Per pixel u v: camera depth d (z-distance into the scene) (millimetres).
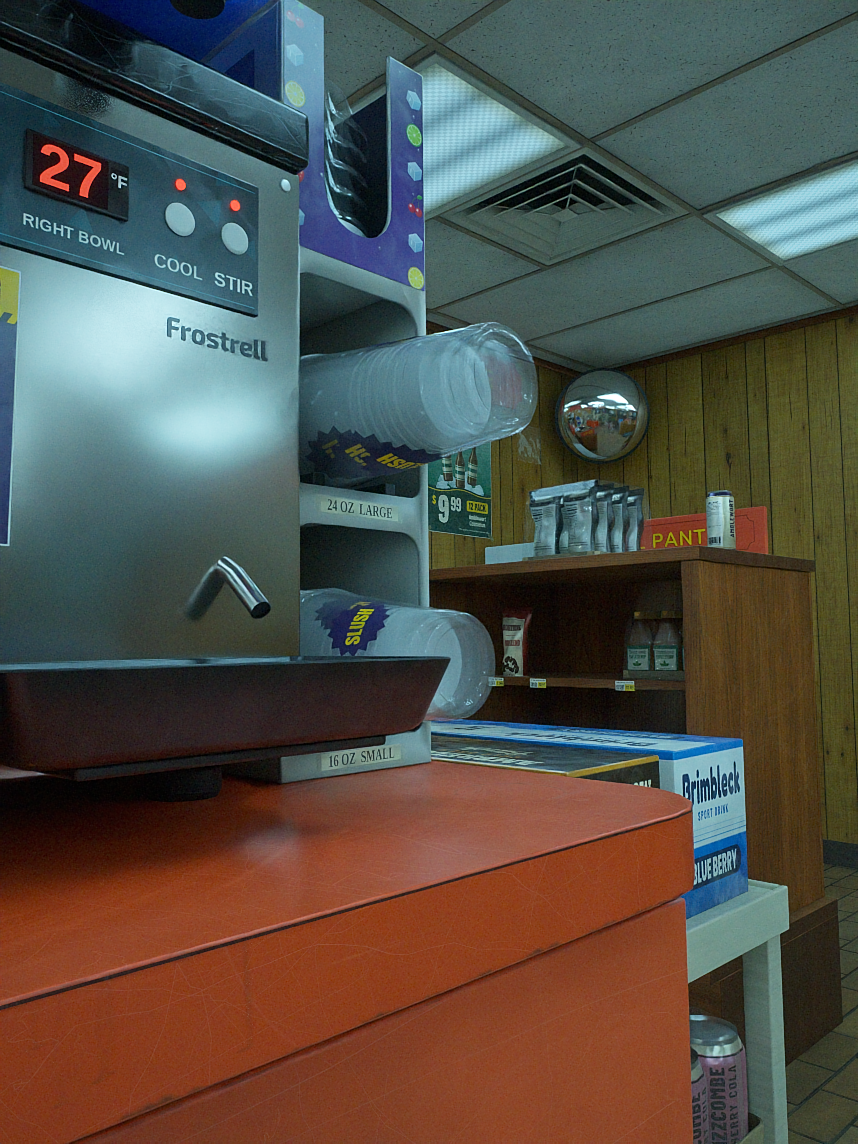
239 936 267
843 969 2619
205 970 258
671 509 4430
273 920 280
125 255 448
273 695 350
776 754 2157
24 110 417
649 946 454
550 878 370
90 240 436
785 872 2152
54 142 424
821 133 2531
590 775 642
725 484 4237
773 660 2177
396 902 310
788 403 4042
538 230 3118
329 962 289
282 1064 299
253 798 499
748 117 2449
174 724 323
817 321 3949
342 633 555
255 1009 269
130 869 345
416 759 625
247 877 331
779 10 2030
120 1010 240
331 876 331
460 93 2309
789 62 2216
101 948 256
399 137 650
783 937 2058
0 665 391
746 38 2123
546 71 2238
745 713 2059
